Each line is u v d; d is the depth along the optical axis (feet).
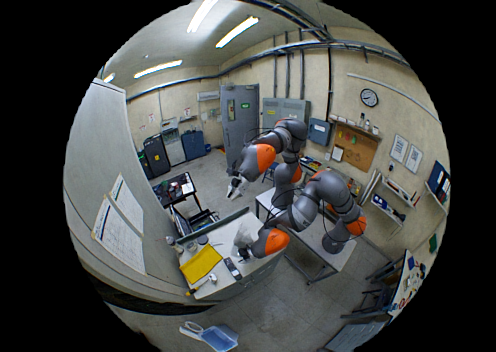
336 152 5.096
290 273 4.239
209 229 2.795
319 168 5.553
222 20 1.578
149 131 8.855
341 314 1.973
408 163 2.076
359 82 2.532
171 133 9.935
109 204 0.715
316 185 1.768
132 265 0.674
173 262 2.002
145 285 0.659
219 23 1.803
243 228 2.905
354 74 2.435
